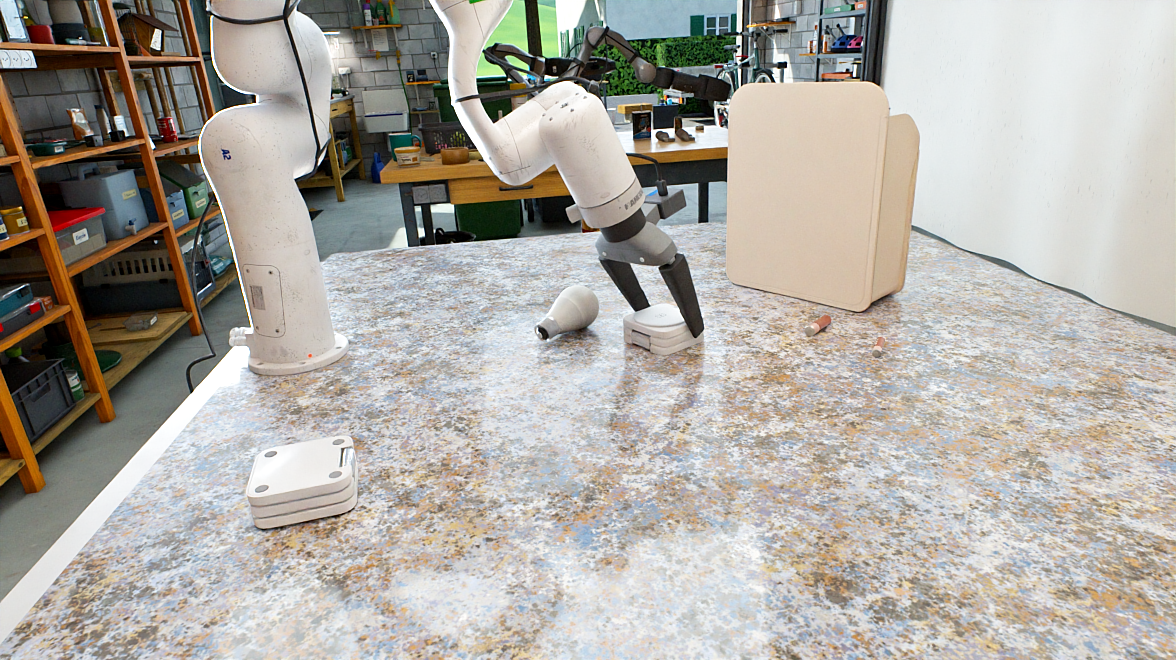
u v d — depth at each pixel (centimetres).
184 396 264.4
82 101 344.0
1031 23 104.4
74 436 239.0
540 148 79.2
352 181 750.6
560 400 77.0
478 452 67.6
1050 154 102.3
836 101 90.5
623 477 62.3
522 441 69.1
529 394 78.8
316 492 57.6
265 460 61.6
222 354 302.3
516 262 130.5
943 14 124.4
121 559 55.4
